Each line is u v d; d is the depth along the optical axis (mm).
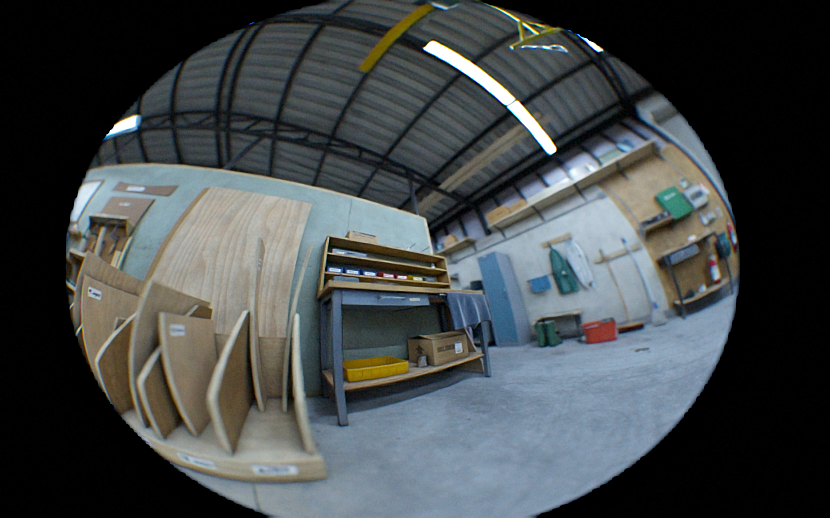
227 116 1383
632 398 233
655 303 860
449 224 4251
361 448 377
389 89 1523
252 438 231
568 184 1788
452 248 3822
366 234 1487
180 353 277
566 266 1982
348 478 202
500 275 2504
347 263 1418
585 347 1167
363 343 1217
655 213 959
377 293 953
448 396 859
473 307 1158
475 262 3469
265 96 1315
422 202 3464
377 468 263
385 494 140
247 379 485
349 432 488
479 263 2872
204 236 801
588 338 1241
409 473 238
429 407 734
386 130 2223
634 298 1186
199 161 2034
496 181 3121
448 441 405
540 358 1275
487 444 343
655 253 1002
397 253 1669
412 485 180
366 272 1308
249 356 573
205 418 216
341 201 1697
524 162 2468
